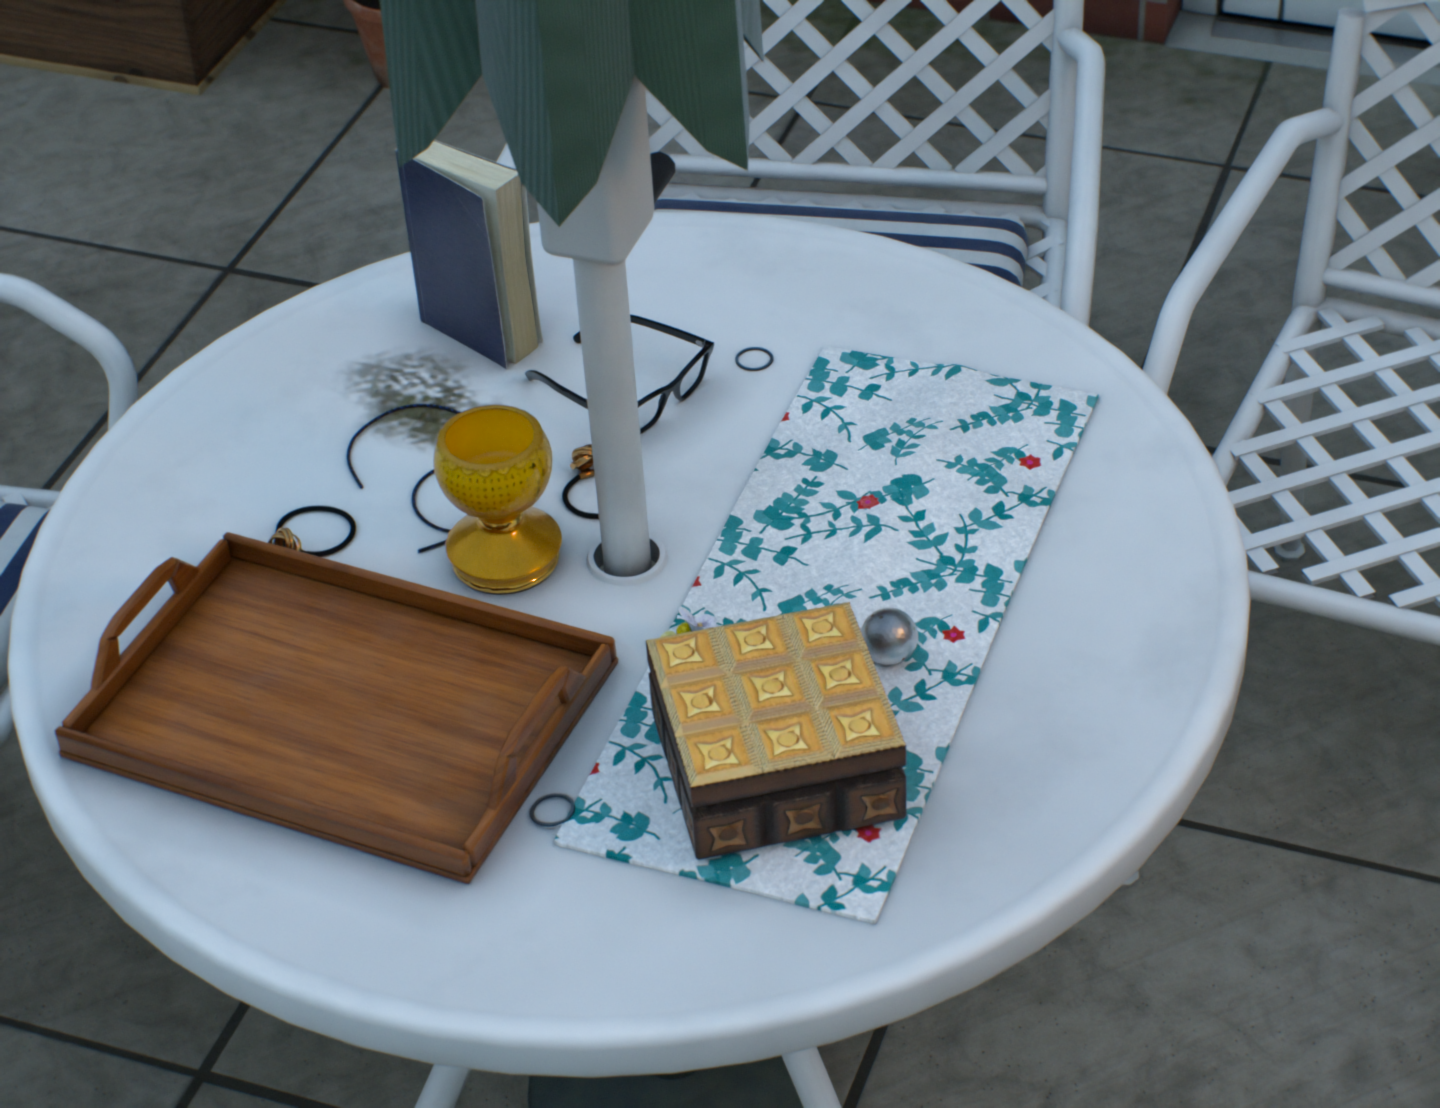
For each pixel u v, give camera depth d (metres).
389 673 2.059
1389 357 2.751
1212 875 2.797
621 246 1.916
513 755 1.924
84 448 3.412
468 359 2.359
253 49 4.116
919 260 2.436
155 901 1.903
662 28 1.742
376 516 2.208
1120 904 2.774
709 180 3.794
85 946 2.796
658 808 1.946
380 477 2.245
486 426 2.122
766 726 1.880
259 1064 2.673
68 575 2.171
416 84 1.789
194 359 2.373
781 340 2.359
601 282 1.956
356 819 1.917
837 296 2.403
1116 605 2.088
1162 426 2.247
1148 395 2.274
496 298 2.296
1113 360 2.312
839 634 1.946
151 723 2.030
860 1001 1.813
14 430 3.445
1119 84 3.930
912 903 1.873
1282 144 2.639
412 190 2.302
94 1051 2.692
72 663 2.094
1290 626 3.069
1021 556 2.130
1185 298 2.452
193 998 2.738
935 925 1.858
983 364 2.321
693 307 2.401
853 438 2.248
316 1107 2.632
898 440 2.241
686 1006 1.815
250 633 2.099
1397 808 2.855
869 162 2.979
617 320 1.983
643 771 1.974
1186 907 2.767
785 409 2.287
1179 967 2.709
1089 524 2.160
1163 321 2.447
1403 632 2.469
